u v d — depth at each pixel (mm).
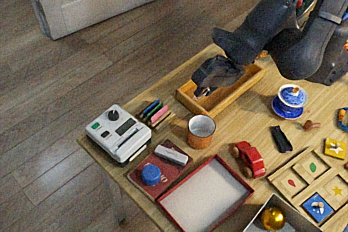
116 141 996
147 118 1092
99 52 2353
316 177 1019
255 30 808
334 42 1111
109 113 1034
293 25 830
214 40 827
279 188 984
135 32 2486
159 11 2637
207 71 826
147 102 1173
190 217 939
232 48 834
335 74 1266
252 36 817
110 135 1008
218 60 830
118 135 1008
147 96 1189
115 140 998
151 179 943
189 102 1126
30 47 2362
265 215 894
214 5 2703
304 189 985
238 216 948
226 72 878
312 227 869
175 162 1011
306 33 745
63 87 2160
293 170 1028
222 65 843
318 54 764
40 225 1650
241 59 843
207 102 1167
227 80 940
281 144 1085
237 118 1145
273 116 1155
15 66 2253
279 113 1146
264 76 1262
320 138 1108
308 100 1201
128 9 2607
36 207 1702
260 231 923
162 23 2554
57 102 2089
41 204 1712
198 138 1015
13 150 1886
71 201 1725
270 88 1228
